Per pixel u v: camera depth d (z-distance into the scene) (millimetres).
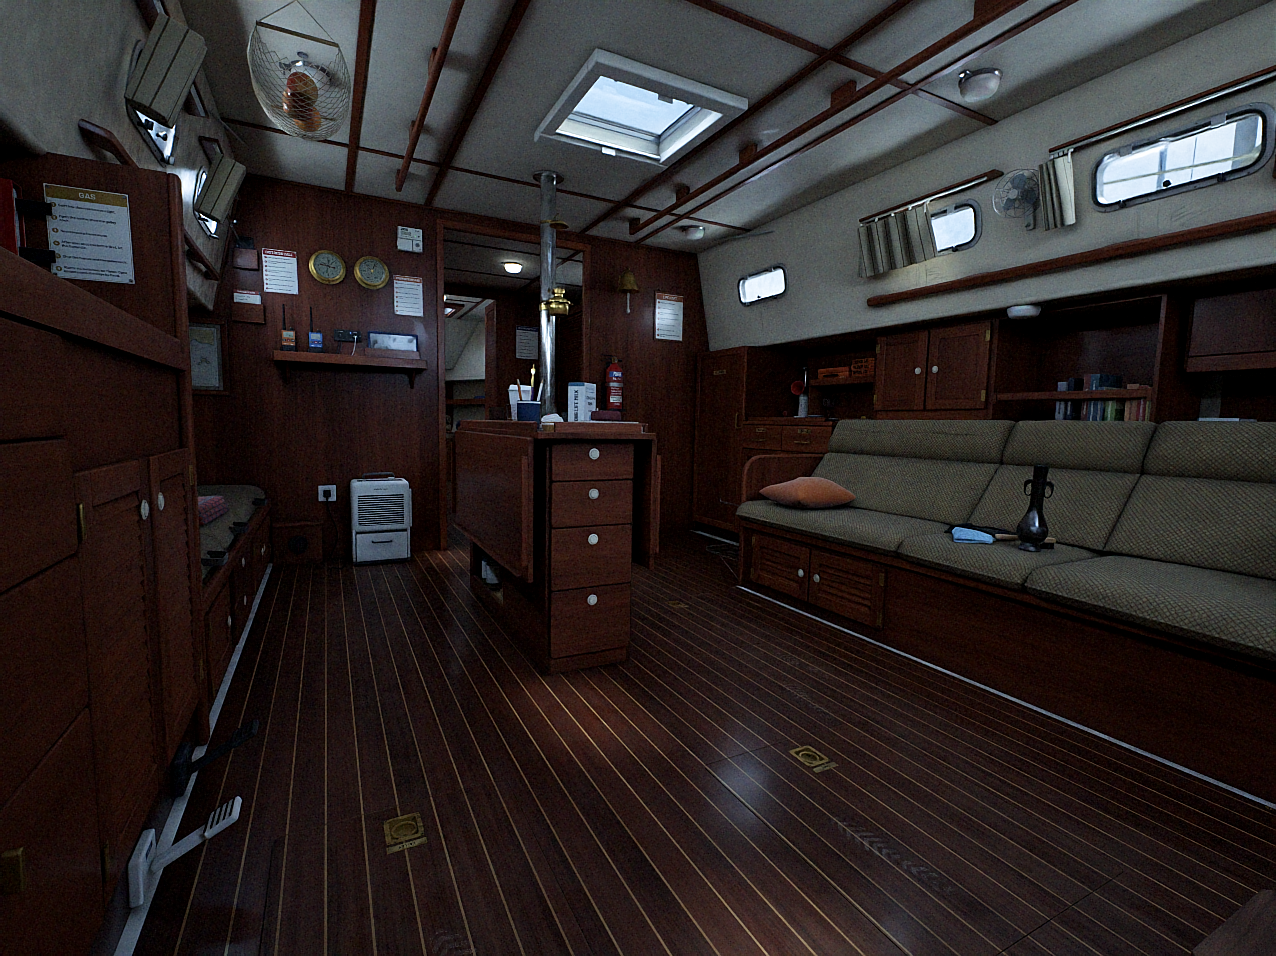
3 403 561
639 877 1013
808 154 2586
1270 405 2164
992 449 2258
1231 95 1724
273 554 3055
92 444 820
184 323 1294
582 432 1727
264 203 2962
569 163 2726
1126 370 2449
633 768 1332
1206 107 1775
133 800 902
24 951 569
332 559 3229
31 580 606
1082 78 1990
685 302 4135
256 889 970
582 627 1833
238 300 2939
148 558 993
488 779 1280
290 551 3089
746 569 2817
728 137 2448
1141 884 1021
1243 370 2098
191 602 1301
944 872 1039
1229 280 1963
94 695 753
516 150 2606
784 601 2587
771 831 1135
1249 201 1740
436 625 2230
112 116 1432
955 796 1255
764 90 2100
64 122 1222
